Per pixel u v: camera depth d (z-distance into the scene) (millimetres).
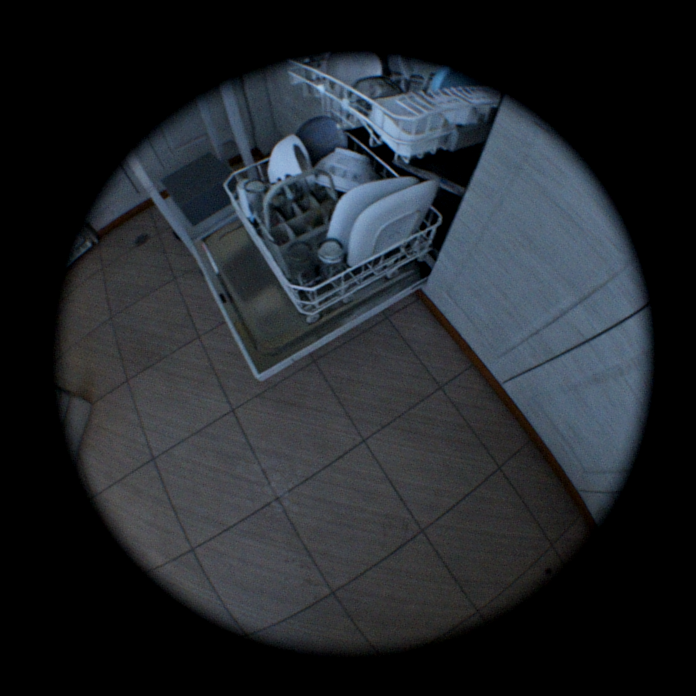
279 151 678
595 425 537
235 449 871
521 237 486
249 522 795
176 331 1017
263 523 795
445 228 926
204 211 905
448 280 762
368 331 1022
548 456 838
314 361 981
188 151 1132
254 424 900
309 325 758
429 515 808
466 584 733
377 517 806
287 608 709
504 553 763
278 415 912
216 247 854
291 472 850
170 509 798
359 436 891
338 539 783
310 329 761
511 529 788
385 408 923
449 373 968
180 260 1137
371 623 696
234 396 933
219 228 951
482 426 904
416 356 991
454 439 889
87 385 935
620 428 472
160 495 812
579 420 577
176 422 897
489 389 948
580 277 421
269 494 826
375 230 599
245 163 835
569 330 495
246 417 908
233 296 791
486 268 612
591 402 522
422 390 946
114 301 1067
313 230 653
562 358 544
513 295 583
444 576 744
